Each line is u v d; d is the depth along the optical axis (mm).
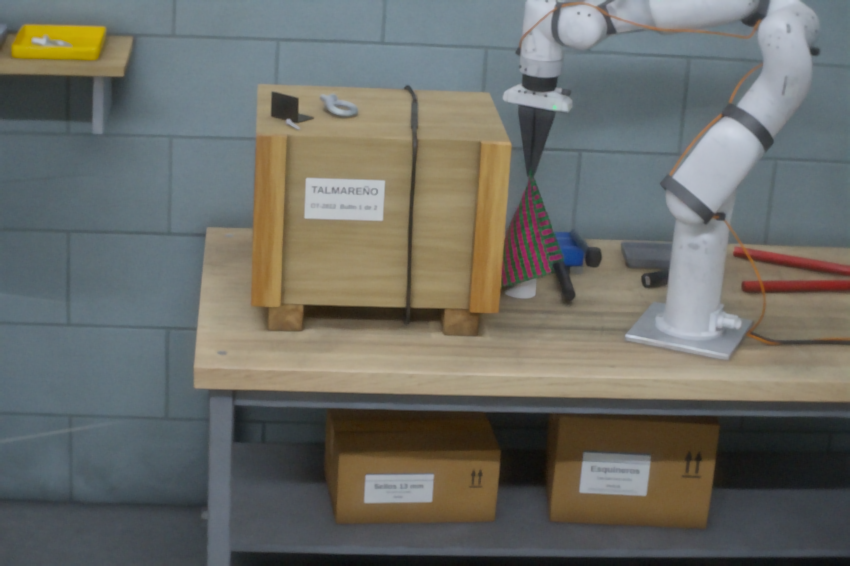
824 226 3836
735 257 3748
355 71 3644
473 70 3663
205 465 3905
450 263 3219
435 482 3507
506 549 3461
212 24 3589
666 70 3695
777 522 3615
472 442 3529
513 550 3463
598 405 3207
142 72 3609
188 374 3832
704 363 3217
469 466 3506
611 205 3782
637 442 3511
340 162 3141
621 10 3290
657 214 3797
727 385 3162
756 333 3303
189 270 3755
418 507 3520
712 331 3295
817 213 3825
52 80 3599
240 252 3596
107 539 3773
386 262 3209
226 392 3134
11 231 3696
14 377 3803
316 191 3155
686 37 3675
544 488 3701
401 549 3443
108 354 3802
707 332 3293
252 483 3642
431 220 3190
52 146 3644
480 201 3168
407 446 3495
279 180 3127
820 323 3430
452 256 3215
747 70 3708
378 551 3441
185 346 3810
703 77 3706
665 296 3514
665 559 3844
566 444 3513
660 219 3801
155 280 3757
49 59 3379
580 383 3138
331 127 3169
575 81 3687
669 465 3527
